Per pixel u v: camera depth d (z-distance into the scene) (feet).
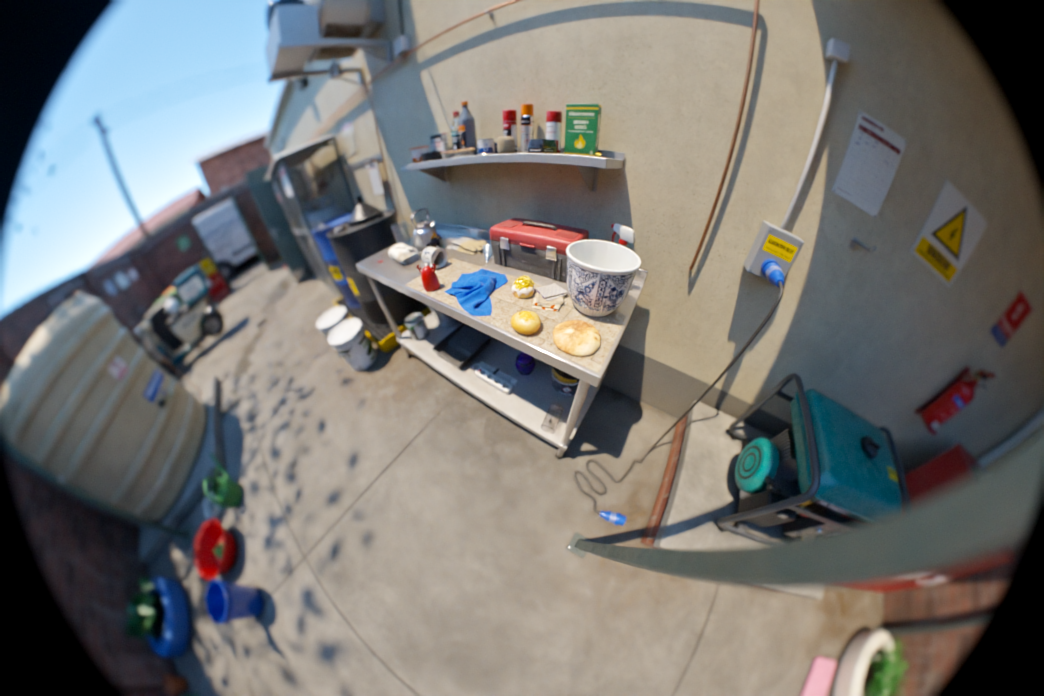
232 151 9.790
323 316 5.548
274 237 7.697
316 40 1.224
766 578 0.317
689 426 3.499
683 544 2.173
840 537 0.185
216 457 2.834
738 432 3.065
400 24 1.780
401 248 3.628
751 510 1.680
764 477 1.866
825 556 0.194
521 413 4.035
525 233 2.843
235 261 12.855
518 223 3.133
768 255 1.798
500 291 2.887
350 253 4.401
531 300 2.739
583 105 1.940
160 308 4.030
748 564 0.416
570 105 2.002
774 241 1.673
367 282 5.027
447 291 2.907
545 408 4.102
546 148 2.238
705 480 2.755
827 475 1.060
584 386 2.283
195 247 7.307
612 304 2.263
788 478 1.855
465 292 2.768
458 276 3.199
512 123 2.503
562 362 2.102
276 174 4.918
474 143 2.945
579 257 2.547
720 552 0.577
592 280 2.074
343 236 4.082
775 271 1.645
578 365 2.041
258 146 12.044
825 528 1.045
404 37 1.956
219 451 3.067
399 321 6.174
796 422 1.766
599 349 2.170
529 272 3.227
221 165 9.504
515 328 2.264
